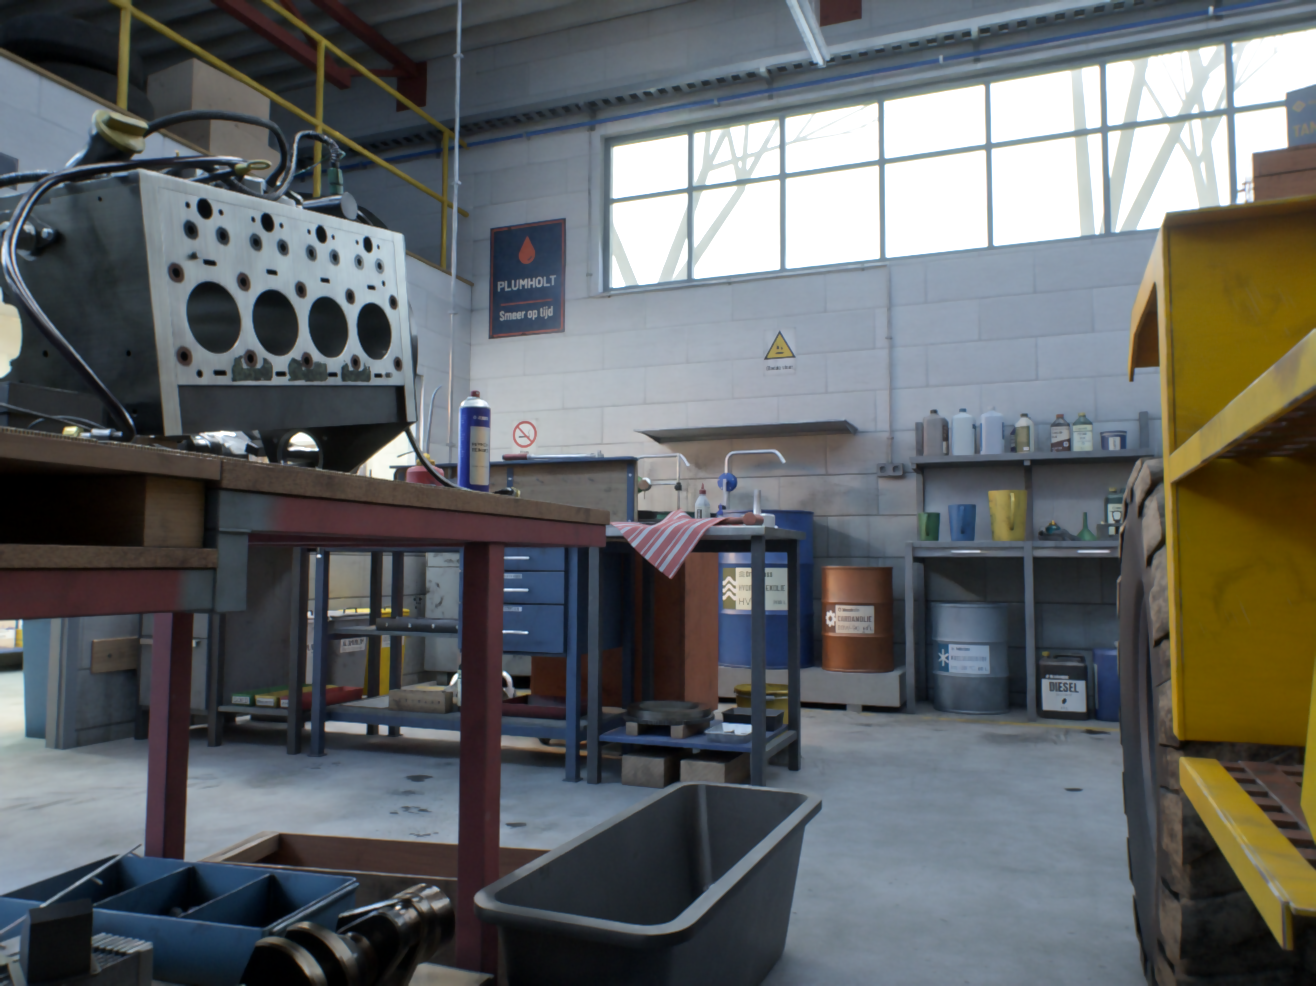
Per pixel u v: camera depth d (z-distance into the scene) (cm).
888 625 530.3
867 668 522.6
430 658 619.6
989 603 543.2
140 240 114.3
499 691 158.0
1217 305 121.4
